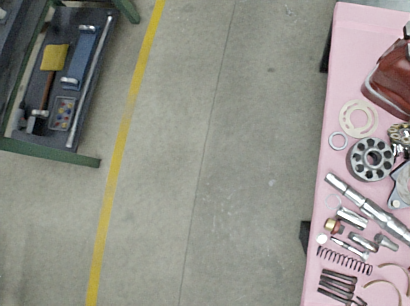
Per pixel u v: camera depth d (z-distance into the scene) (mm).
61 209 1711
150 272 1631
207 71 1946
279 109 1884
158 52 1981
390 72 763
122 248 1662
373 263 830
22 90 1913
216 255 1663
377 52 997
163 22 2040
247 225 1709
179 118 1866
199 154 1811
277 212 1728
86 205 1722
